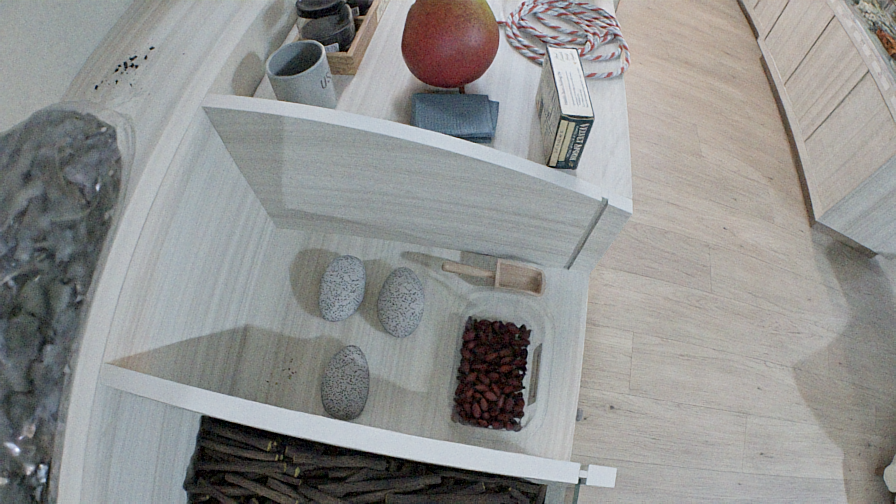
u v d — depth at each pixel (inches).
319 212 22.96
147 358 15.26
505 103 19.35
